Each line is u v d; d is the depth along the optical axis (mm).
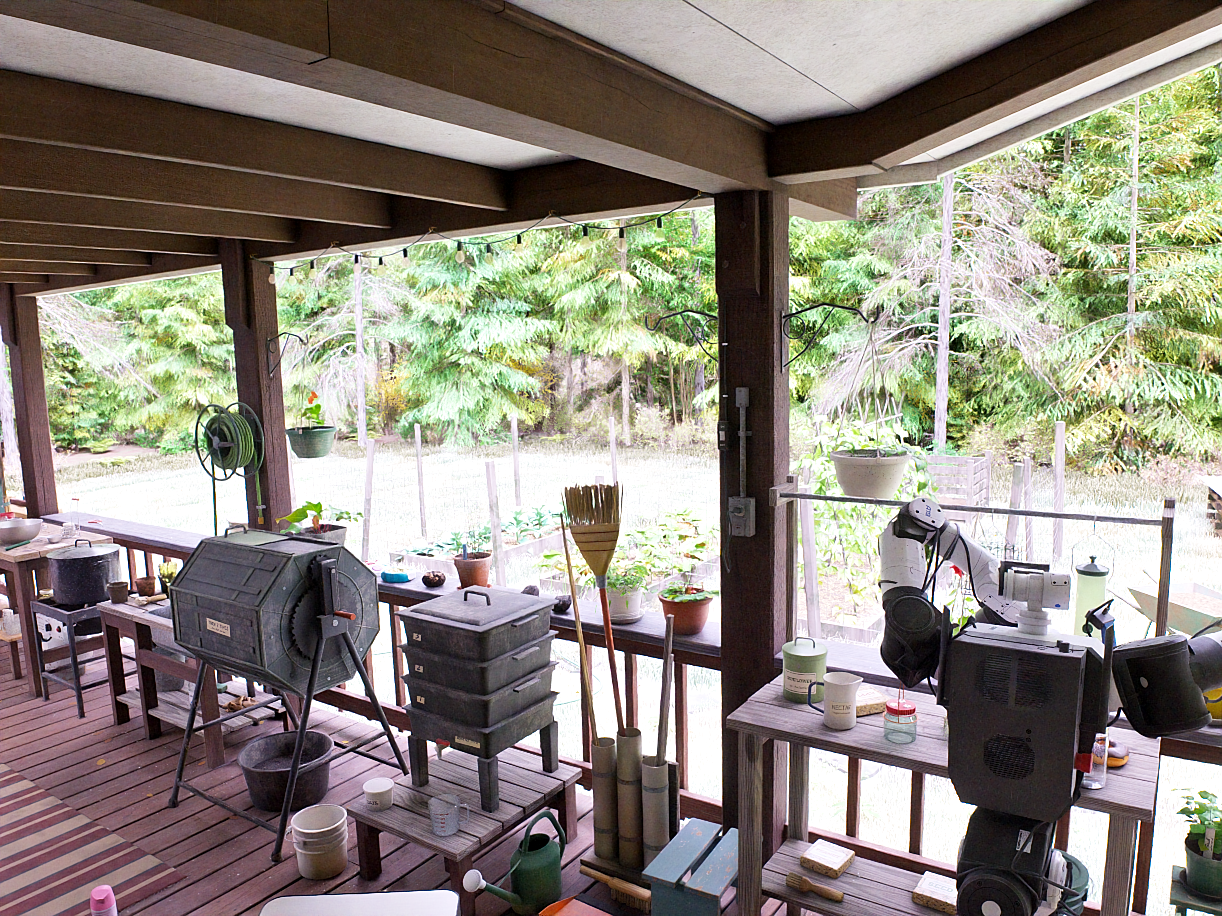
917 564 1760
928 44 2099
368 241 3598
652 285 23783
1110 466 15913
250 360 4140
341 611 3251
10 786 3664
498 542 8157
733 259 2658
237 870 3063
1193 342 15873
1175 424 16753
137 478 19663
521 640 3004
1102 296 17799
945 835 4746
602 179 2935
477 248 23981
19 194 2908
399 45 1423
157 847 3211
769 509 2743
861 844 2829
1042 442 17654
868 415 21389
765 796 2885
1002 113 2317
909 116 2363
